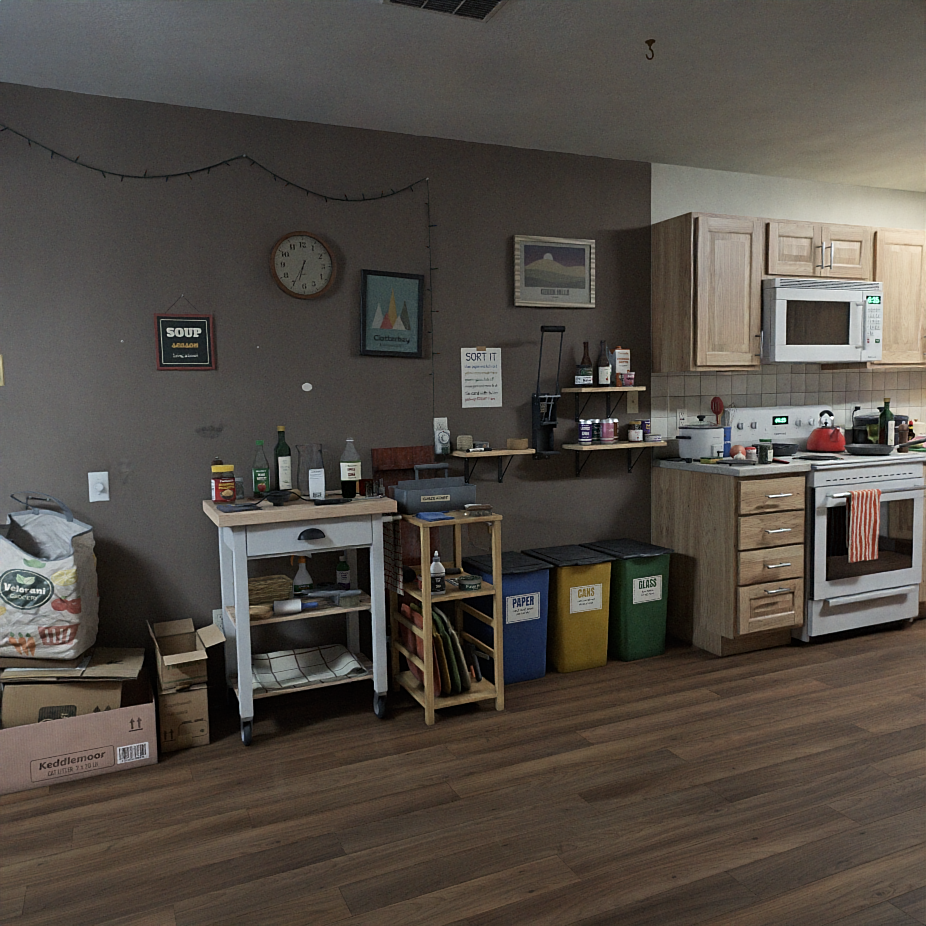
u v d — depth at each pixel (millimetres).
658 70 2898
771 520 3748
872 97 3244
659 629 3819
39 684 2705
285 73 2847
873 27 2612
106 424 3109
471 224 3683
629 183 4023
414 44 2633
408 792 2581
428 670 3071
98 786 2682
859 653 3820
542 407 3903
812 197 4532
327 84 2953
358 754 2860
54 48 2626
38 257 2976
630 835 2310
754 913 1967
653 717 3123
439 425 3680
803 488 3818
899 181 4612
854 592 3957
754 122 3499
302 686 3042
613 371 3991
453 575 3436
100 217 3051
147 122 3095
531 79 2948
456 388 3710
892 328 4410
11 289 2948
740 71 2931
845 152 3998
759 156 4018
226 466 3020
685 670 3631
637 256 4074
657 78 2972
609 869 2151
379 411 3563
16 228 2941
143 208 3109
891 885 2071
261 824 2415
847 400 4763
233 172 3237
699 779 2629
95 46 2614
